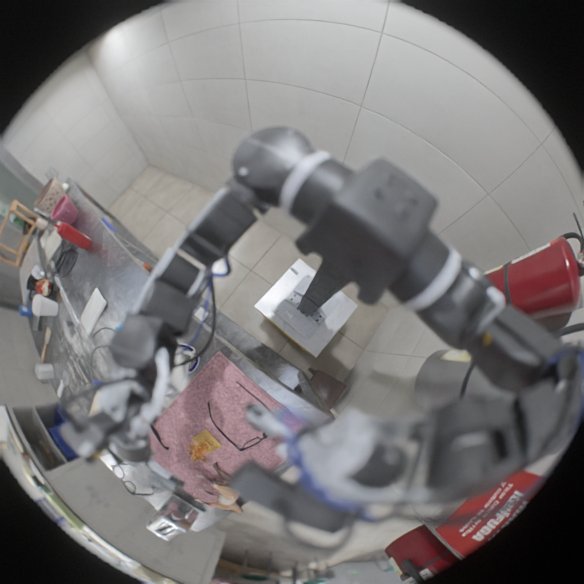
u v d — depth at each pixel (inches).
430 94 7.87
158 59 11.83
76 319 19.11
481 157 9.64
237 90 19.02
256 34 7.70
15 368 23.05
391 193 6.14
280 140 7.61
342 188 6.28
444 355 13.89
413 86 8.23
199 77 17.30
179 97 23.43
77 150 31.42
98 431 4.04
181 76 17.24
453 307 6.50
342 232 7.26
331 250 8.99
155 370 7.43
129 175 62.61
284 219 50.55
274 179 8.01
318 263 57.25
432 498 2.02
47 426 29.06
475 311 6.10
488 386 7.19
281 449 6.99
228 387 18.04
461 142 10.21
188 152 44.31
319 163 7.32
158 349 8.07
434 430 3.71
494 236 15.28
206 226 9.21
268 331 53.13
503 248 15.03
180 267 10.46
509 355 3.56
